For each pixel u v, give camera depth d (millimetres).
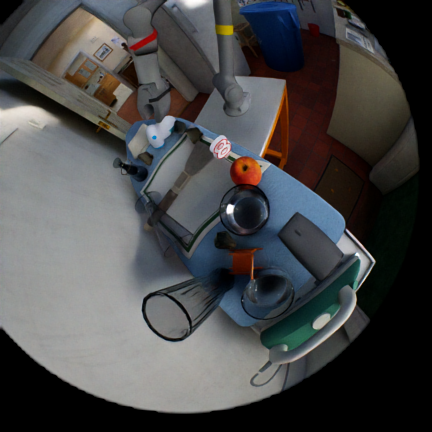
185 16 669
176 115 2043
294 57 949
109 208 406
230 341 173
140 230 423
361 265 95
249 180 266
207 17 775
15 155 213
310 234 107
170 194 402
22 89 460
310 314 105
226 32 238
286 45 842
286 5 434
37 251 134
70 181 359
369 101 234
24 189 191
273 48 988
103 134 1143
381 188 343
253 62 1541
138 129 709
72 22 1120
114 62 2860
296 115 1047
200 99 1870
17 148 232
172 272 338
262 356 118
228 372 77
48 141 405
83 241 238
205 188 384
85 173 461
